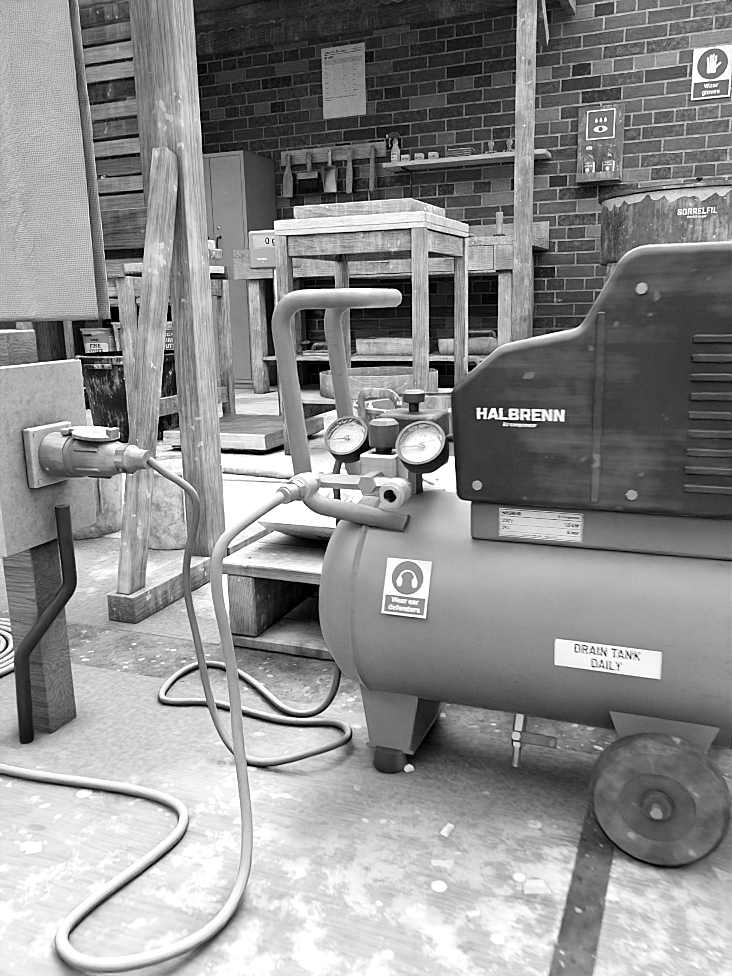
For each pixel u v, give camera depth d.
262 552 1.374
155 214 1.482
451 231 2.983
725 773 0.966
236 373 5.566
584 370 0.779
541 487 0.818
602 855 0.829
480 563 0.869
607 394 0.776
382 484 0.839
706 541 0.793
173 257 1.562
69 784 0.966
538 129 4.932
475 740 1.049
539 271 5.102
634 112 4.722
